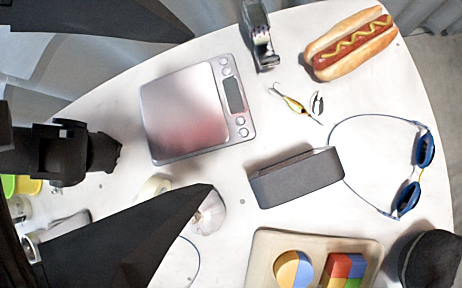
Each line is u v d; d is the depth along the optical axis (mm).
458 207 873
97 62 545
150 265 58
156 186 248
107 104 310
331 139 270
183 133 276
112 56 557
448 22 711
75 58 467
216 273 283
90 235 63
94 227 69
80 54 471
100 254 52
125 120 305
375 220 260
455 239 173
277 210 276
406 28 797
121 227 67
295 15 279
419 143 249
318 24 275
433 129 251
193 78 277
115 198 305
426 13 643
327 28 273
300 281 230
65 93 509
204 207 244
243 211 281
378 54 264
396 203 257
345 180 267
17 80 387
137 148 301
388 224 257
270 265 256
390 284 252
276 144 278
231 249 282
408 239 252
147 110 283
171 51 299
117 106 308
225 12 461
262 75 282
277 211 276
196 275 279
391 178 259
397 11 618
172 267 291
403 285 203
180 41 92
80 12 54
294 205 274
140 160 300
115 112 308
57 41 380
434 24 799
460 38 880
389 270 253
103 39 422
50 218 325
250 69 285
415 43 929
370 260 248
